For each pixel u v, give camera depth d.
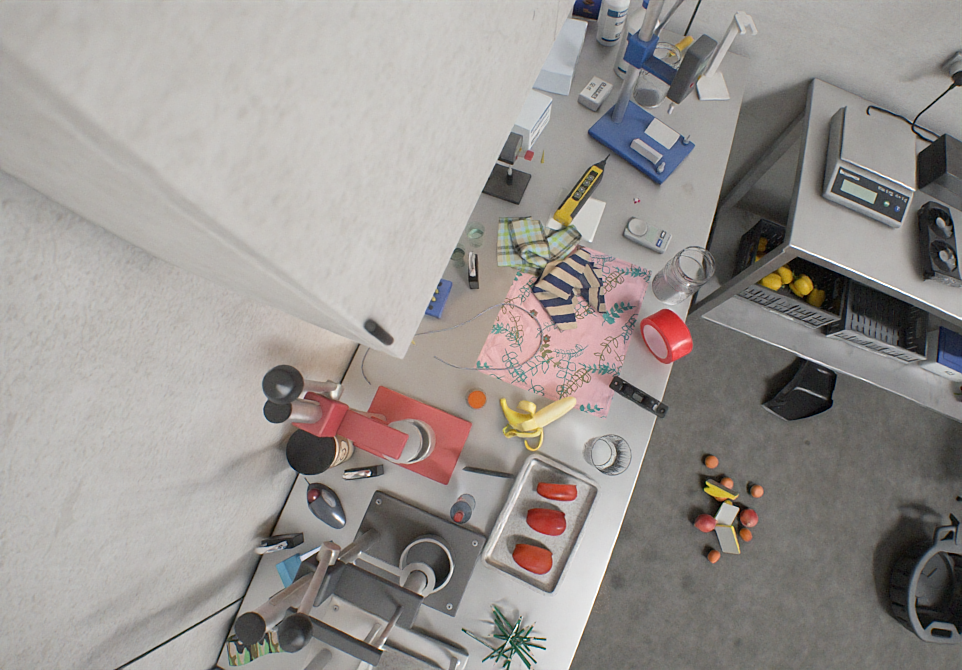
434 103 0.232
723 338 1.838
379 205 0.218
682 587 1.581
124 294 0.368
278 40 0.115
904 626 1.451
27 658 0.347
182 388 0.483
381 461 0.880
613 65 1.144
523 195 1.036
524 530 0.840
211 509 0.620
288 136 0.136
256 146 0.125
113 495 0.425
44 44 0.062
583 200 0.998
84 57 0.070
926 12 0.837
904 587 1.445
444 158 0.279
